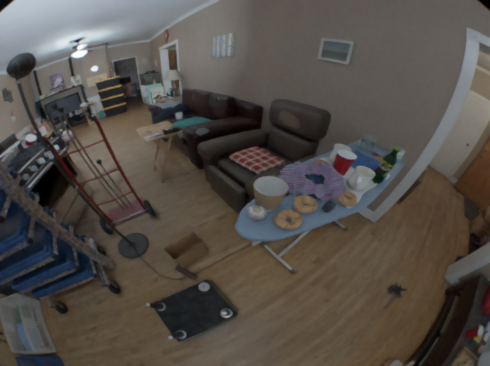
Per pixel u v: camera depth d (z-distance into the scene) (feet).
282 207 2.026
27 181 2.673
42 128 8.493
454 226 4.869
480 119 4.324
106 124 12.261
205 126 5.898
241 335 2.764
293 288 3.671
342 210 2.004
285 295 3.536
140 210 5.308
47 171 3.447
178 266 3.874
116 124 11.991
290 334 2.767
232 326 2.930
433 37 1.206
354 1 1.687
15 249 1.239
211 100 7.063
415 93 2.548
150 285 3.525
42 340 1.186
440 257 3.879
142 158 7.766
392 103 3.157
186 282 3.699
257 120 6.761
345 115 4.393
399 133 3.437
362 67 3.128
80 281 2.496
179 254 4.246
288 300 3.435
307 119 4.041
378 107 3.511
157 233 4.725
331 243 4.655
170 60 14.667
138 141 9.229
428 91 2.264
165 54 11.789
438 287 3.057
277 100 4.595
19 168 2.662
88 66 9.912
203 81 9.011
